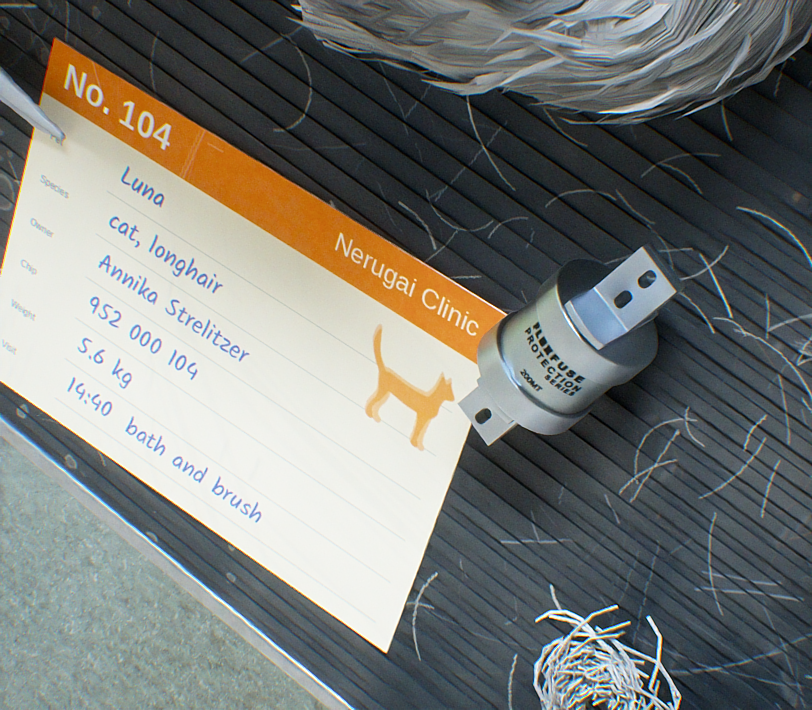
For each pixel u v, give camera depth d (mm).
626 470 543
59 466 650
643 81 470
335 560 600
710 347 519
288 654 621
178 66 583
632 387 534
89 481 646
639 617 552
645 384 533
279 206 576
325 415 588
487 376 520
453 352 559
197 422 614
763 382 514
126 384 624
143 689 1819
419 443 573
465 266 551
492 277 548
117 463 637
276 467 602
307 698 1721
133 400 625
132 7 587
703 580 540
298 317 583
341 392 583
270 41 564
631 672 547
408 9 499
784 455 517
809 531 519
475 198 544
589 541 554
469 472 569
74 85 603
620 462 543
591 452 546
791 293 504
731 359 517
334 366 581
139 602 1793
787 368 510
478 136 539
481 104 536
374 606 597
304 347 585
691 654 546
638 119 482
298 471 598
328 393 585
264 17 564
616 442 541
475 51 493
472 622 581
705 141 505
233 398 604
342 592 602
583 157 523
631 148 516
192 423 615
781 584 528
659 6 457
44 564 1842
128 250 610
